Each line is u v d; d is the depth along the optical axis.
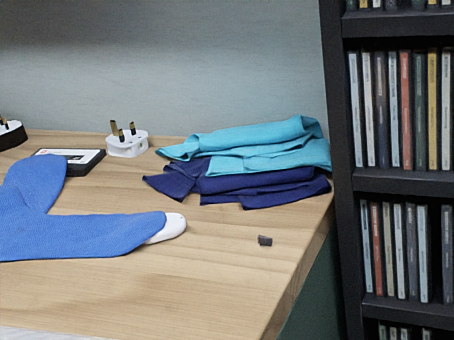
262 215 0.783
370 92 0.690
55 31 1.013
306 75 0.897
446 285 0.762
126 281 0.713
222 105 0.965
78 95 1.052
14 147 1.043
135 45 0.973
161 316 0.657
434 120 0.680
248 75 0.928
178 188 0.852
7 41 1.054
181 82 0.973
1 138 1.030
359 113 0.702
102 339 0.642
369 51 0.672
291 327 0.692
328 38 0.665
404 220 0.744
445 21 0.620
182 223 0.770
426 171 0.710
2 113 1.127
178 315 0.655
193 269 0.714
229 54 0.924
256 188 0.819
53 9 0.997
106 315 0.671
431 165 0.702
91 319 0.669
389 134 0.708
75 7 0.981
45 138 1.057
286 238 0.738
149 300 0.681
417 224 0.746
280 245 0.728
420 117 0.684
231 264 0.712
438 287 0.804
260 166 0.823
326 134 0.926
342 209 0.748
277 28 0.882
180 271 0.714
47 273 0.747
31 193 0.902
